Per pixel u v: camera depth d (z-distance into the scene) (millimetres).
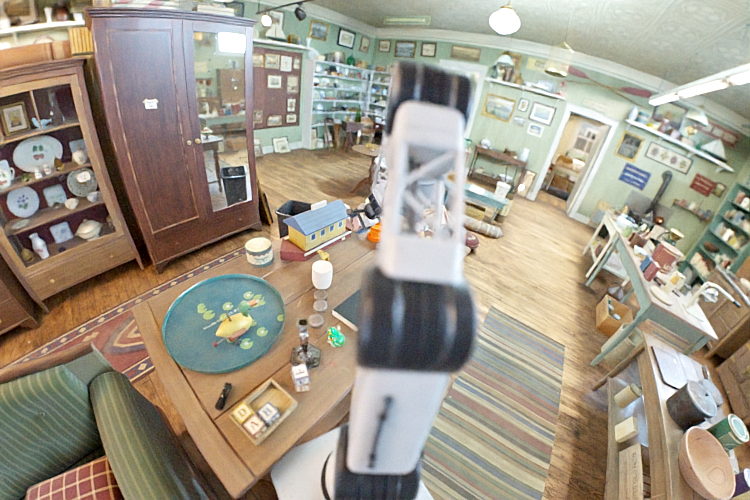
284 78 4478
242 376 662
